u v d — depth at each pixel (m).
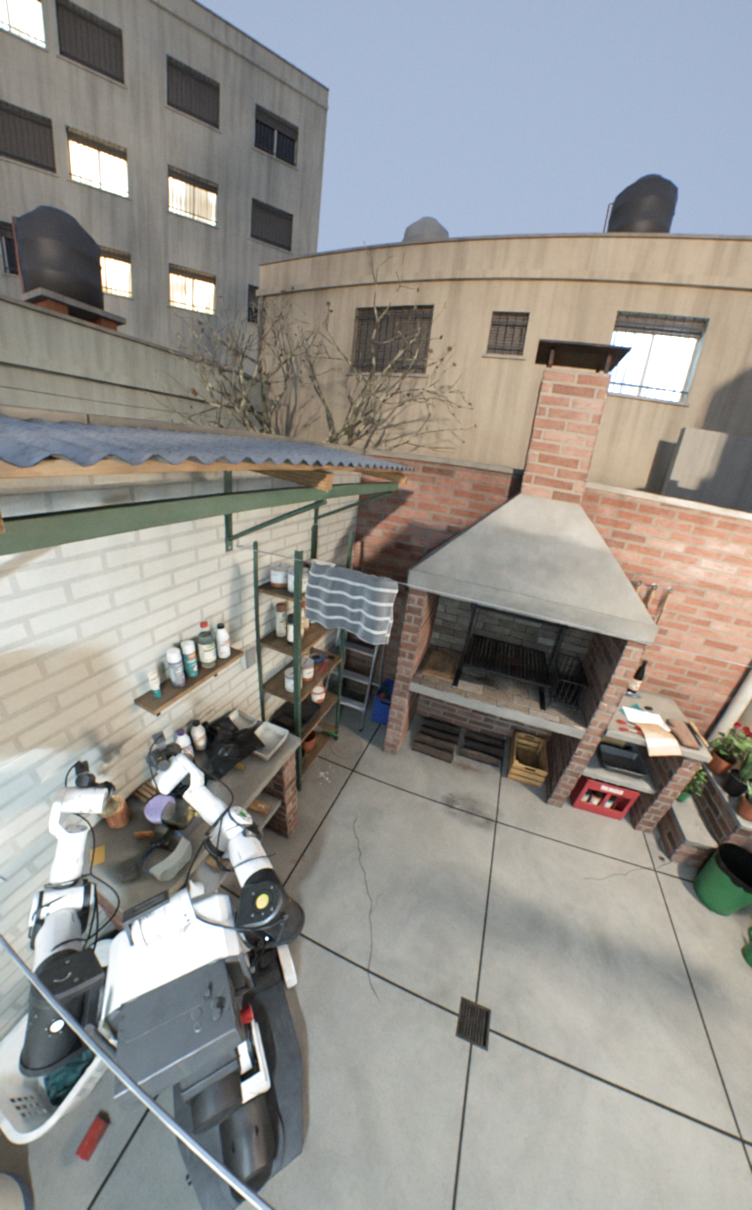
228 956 0.580
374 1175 0.836
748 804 1.705
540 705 2.285
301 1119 0.865
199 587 1.455
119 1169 0.776
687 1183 0.818
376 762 2.667
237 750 1.559
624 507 2.142
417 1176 0.839
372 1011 1.245
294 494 1.078
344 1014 1.227
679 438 4.028
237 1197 0.660
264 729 1.765
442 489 2.571
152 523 0.632
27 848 0.907
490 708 2.291
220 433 1.317
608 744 2.480
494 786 2.524
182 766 0.956
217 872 1.397
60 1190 0.719
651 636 1.749
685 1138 0.908
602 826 2.206
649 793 2.142
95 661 1.052
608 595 1.835
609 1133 0.929
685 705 2.373
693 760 1.874
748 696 2.078
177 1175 0.786
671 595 2.192
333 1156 0.865
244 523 1.634
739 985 1.326
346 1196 0.792
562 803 2.329
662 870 1.896
